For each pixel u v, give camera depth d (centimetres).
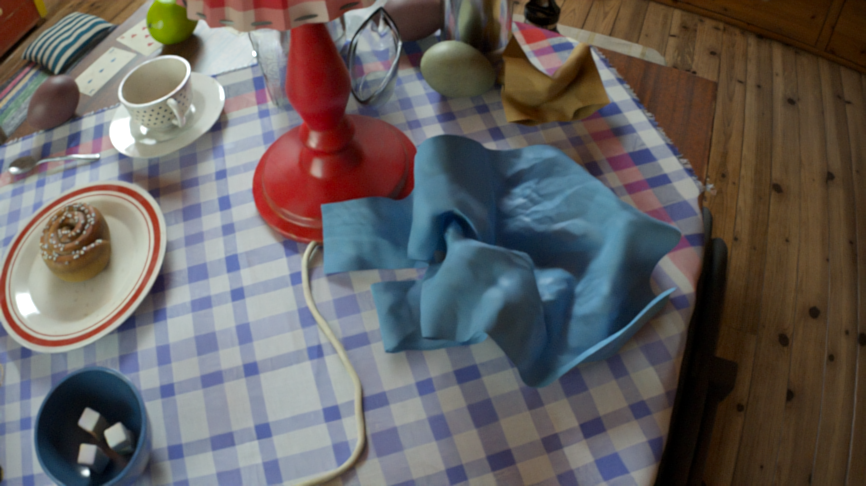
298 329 51.5
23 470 42.9
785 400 122.9
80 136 66.4
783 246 146.8
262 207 57.7
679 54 192.3
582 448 45.3
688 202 58.9
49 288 53.1
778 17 193.3
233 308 52.7
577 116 65.8
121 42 77.6
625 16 204.6
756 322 134.3
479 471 44.4
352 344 50.7
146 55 75.2
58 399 42.9
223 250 56.3
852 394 121.9
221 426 46.4
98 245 52.7
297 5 36.3
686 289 52.6
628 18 203.9
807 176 161.1
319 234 55.7
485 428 46.4
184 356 49.9
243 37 76.2
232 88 69.9
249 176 61.6
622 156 62.7
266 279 54.4
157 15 71.0
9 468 42.8
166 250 56.4
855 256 144.5
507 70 61.1
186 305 52.9
